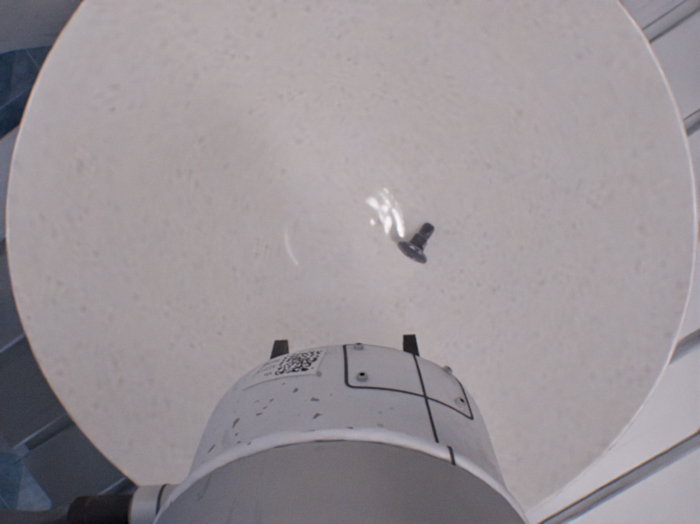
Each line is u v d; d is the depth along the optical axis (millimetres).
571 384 263
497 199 313
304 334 340
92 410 252
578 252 274
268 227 345
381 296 352
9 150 362
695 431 367
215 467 95
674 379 363
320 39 284
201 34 263
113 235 277
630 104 234
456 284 333
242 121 310
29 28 319
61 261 256
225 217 329
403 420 117
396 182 344
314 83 308
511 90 275
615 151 249
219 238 327
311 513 78
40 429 386
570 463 244
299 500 80
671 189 230
